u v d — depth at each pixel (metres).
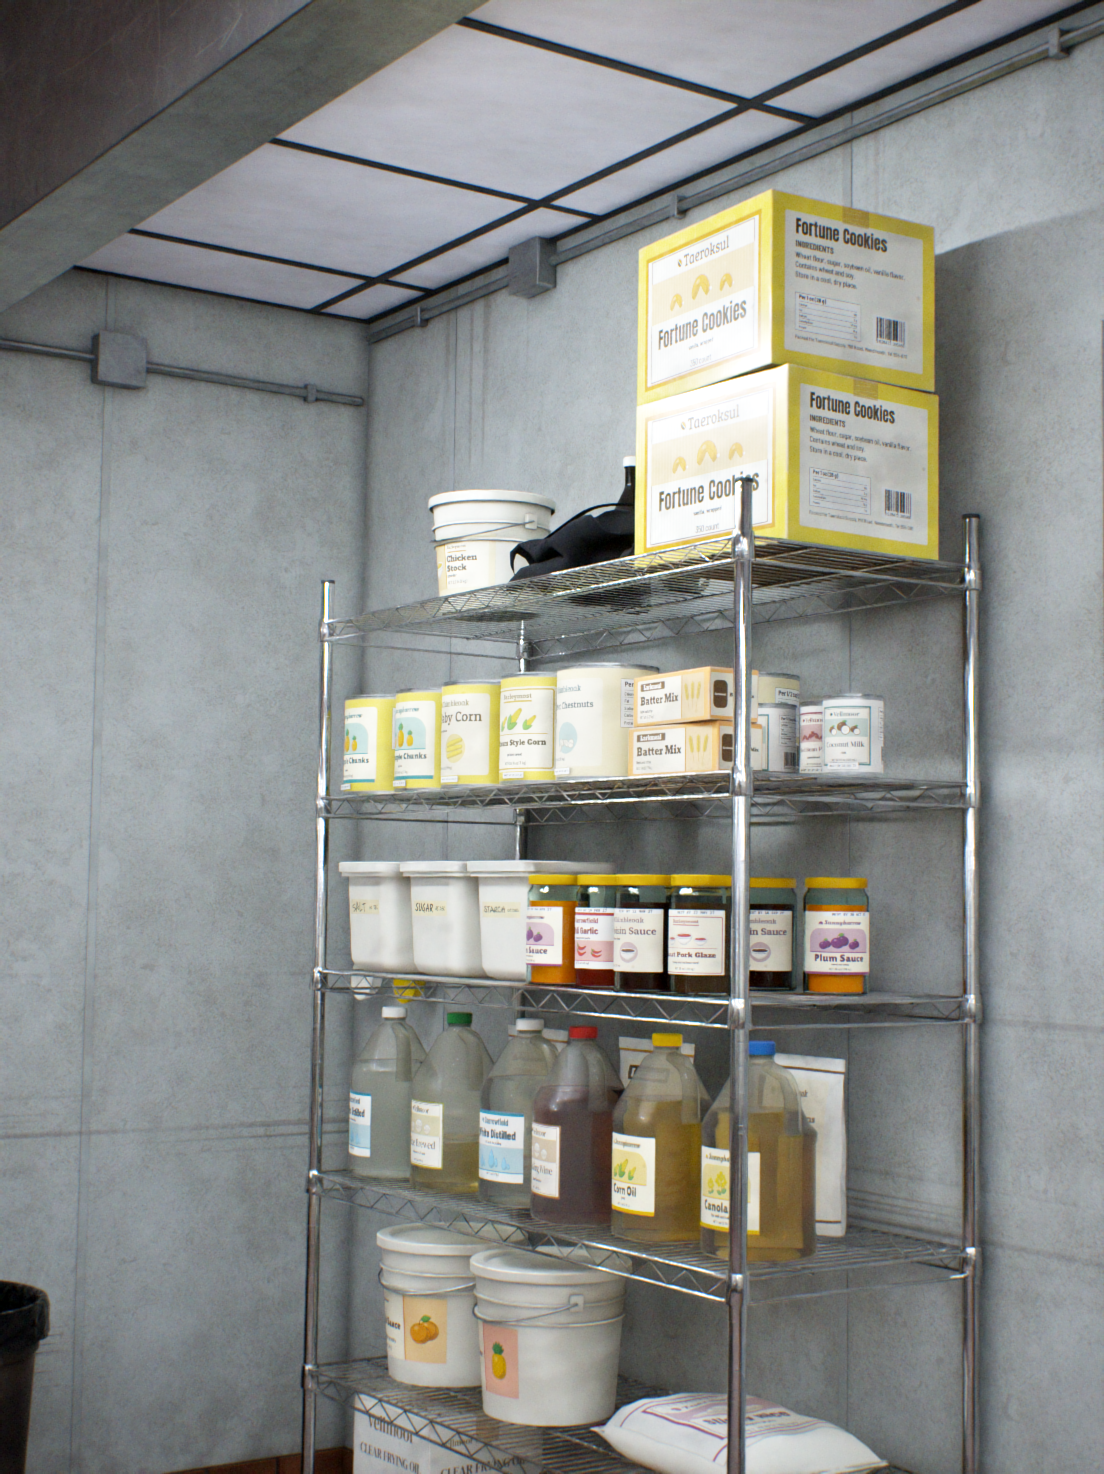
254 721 4.527
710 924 2.970
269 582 4.566
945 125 3.243
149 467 4.423
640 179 3.765
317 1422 4.520
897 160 3.328
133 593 4.387
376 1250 4.487
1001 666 3.084
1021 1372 2.977
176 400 4.466
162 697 4.411
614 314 3.948
